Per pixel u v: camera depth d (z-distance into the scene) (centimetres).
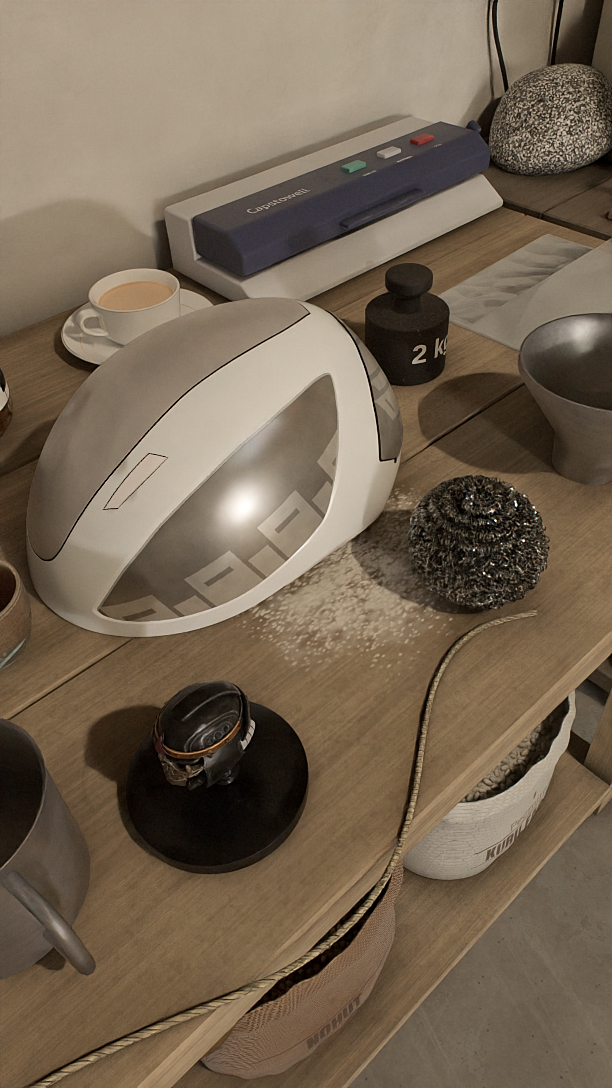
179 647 50.8
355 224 82.5
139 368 48.5
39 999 36.7
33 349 78.2
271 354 48.7
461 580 48.8
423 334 67.1
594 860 125.8
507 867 113.6
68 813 38.5
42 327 81.2
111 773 44.7
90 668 50.0
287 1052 89.3
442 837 101.6
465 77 107.6
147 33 76.1
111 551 48.1
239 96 86.0
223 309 50.9
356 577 54.3
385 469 54.5
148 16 75.4
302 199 81.5
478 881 112.4
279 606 52.9
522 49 112.4
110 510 47.5
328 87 93.2
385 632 51.0
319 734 45.8
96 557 48.6
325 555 53.4
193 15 78.2
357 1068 97.3
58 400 71.6
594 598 52.2
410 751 44.8
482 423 66.3
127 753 45.5
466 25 103.0
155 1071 34.5
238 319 49.8
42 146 74.8
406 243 88.1
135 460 46.8
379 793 43.1
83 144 77.2
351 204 83.3
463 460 63.0
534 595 52.6
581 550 55.4
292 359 49.1
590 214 94.5
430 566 49.3
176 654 50.4
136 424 47.0
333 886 39.7
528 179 102.9
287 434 48.3
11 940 35.3
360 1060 97.8
